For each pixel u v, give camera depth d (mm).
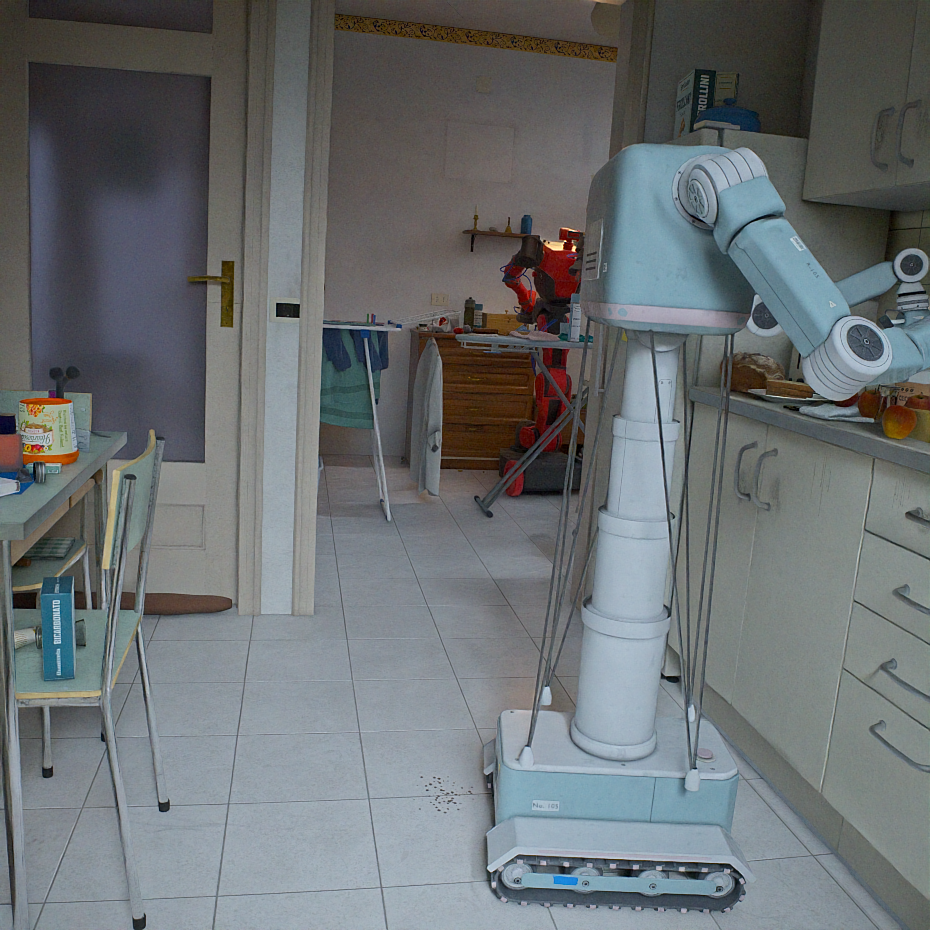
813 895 1702
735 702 2156
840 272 2462
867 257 2469
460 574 3554
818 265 1243
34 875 1611
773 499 2014
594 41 5599
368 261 5672
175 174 2758
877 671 1629
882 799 1598
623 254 1413
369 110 5491
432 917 1585
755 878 1606
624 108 2881
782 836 1896
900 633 1570
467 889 1668
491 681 2590
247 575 2948
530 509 4707
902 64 1964
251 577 2951
